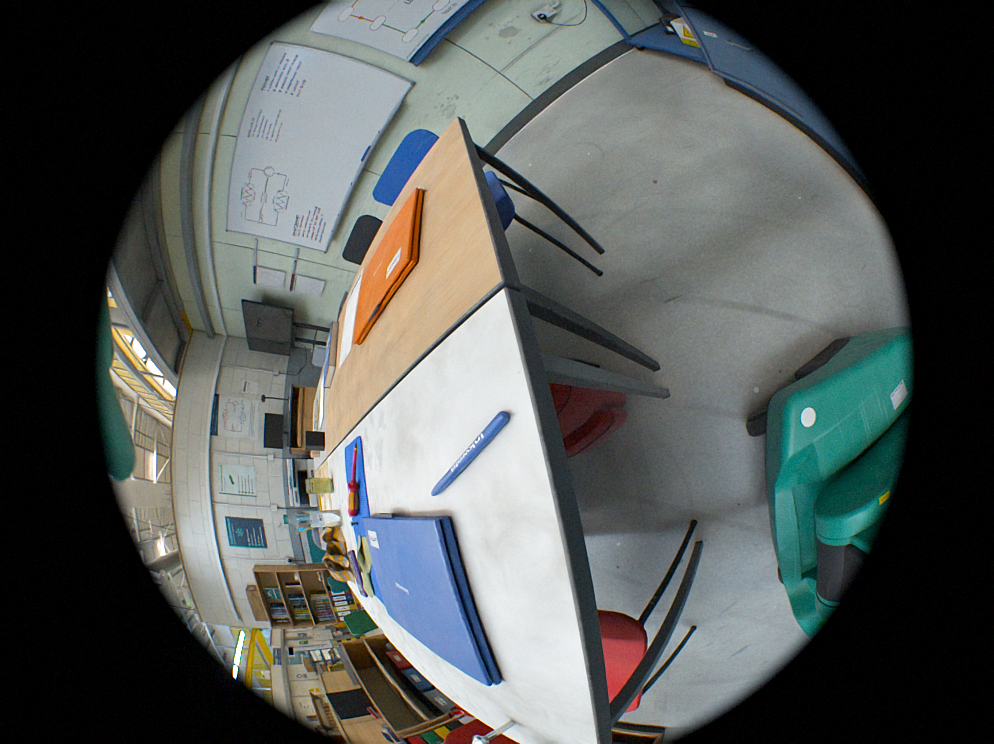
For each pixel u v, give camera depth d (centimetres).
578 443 70.0
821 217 28.7
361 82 80.9
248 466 221.3
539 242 120.2
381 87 90.2
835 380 17.4
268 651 354.0
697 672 29.6
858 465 10.6
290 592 178.1
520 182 61.3
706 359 63.8
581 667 10.1
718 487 54.7
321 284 243.9
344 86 78.4
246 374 260.8
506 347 20.3
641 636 25.9
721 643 31.2
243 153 80.1
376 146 134.0
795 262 40.4
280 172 115.1
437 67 87.9
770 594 28.3
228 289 186.7
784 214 40.3
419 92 103.4
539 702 10.6
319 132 102.8
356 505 47.8
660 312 76.1
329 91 76.7
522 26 63.1
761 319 50.9
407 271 37.9
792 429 23.0
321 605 187.7
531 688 11.8
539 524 15.8
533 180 129.3
